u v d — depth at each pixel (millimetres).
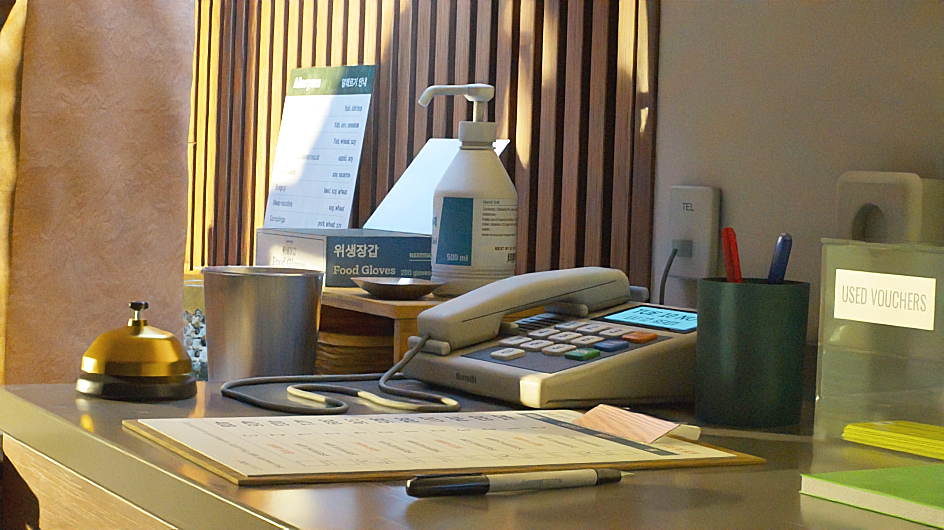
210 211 2573
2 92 1520
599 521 942
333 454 1098
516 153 1859
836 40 1435
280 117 2369
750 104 1530
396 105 2105
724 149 1561
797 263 1477
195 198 2623
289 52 2345
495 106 1895
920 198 1307
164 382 1340
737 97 1546
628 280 1691
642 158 1660
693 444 1183
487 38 1910
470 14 1945
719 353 1306
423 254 1822
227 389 1378
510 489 1016
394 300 1635
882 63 1389
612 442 1182
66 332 1585
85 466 1184
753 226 1527
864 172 1351
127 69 1641
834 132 1438
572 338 1433
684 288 1610
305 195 2165
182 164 1728
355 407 1343
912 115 1360
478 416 1283
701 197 1569
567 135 1776
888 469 1062
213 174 2564
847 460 1162
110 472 1140
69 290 1582
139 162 1672
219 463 1059
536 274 1528
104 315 1637
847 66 1424
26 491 1338
